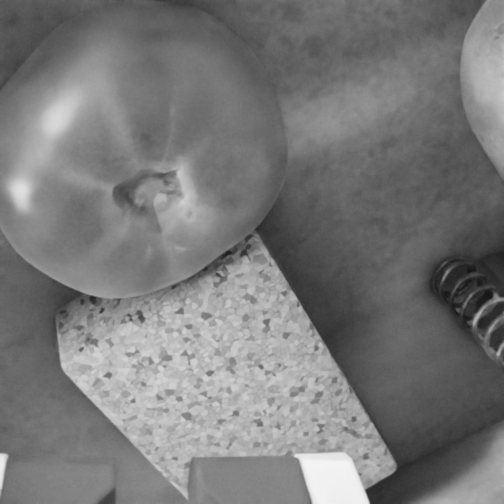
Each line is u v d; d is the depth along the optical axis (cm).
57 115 13.8
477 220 24.6
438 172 23.2
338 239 23.5
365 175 22.5
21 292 21.4
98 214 14.4
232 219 15.4
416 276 25.1
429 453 30.2
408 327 26.2
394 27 20.3
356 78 20.8
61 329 20.8
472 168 23.5
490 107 17.3
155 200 15.2
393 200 23.3
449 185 23.6
